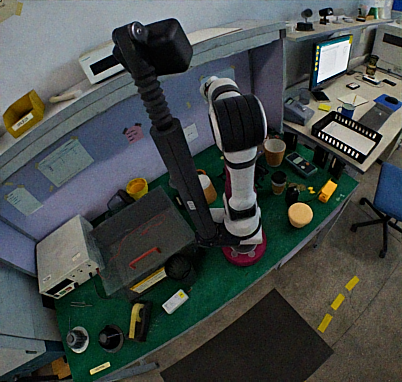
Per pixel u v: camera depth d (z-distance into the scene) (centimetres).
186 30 71.6
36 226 81.9
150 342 60.6
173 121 31.3
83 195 88.7
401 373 72.5
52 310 80.7
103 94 50.5
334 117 108.8
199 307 65.6
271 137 108.1
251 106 22.5
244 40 61.8
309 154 96.7
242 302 129.2
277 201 84.6
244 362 104.7
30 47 46.0
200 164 107.9
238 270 70.9
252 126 23.0
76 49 55.4
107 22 55.0
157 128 30.1
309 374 91.0
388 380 73.2
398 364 76.4
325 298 116.9
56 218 86.5
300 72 123.4
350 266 124.3
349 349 93.0
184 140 32.7
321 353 96.7
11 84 49.1
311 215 70.9
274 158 90.1
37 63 50.6
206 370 105.8
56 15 44.4
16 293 65.5
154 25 20.7
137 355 58.2
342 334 100.0
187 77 81.5
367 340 92.4
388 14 131.3
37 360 61.5
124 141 84.9
